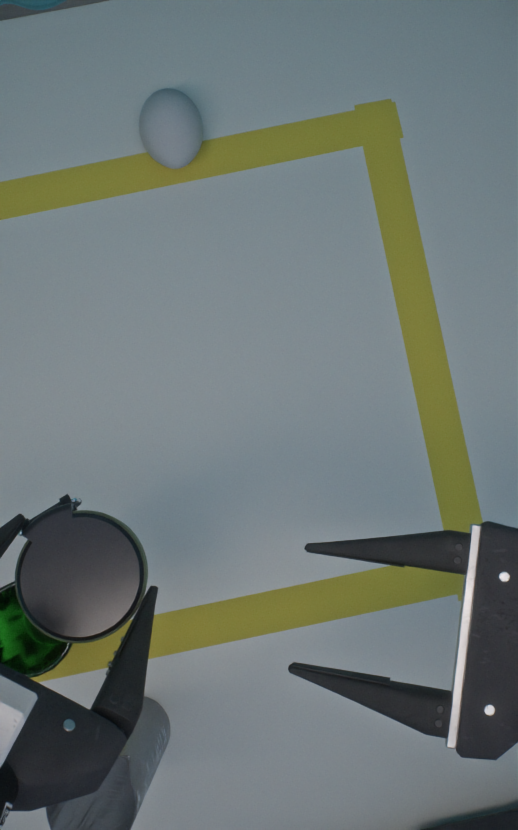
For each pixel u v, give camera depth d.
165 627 0.831
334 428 0.856
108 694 0.429
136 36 0.903
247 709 0.823
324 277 0.874
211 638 0.830
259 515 0.845
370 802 0.814
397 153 0.890
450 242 0.880
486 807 0.814
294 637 0.831
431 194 0.886
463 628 0.483
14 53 0.900
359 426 0.856
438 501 0.848
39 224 0.878
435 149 0.891
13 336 0.864
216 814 0.811
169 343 0.865
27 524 0.507
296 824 0.811
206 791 0.814
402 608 0.836
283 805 0.813
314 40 0.904
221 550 0.841
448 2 0.911
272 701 0.824
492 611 0.471
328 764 0.818
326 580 0.838
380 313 0.870
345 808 0.813
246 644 0.830
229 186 0.885
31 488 0.846
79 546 0.488
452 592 0.838
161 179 0.885
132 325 0.866
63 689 0.824
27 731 0.392
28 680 0.411
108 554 0.490
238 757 0.818
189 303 0.870
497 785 0.817
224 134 0.891
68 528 0.489
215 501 0.846
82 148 0.888
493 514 0.847
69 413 0.855
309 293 0.872
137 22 0.905
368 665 0.829
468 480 0.851
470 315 0.871
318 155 0.889
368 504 0.847
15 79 0.896
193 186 0.884
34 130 0.890
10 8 1.027
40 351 0.862
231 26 0.905
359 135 0.892
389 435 0.856
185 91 0.896
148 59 0.900
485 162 0.890
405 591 0.837
